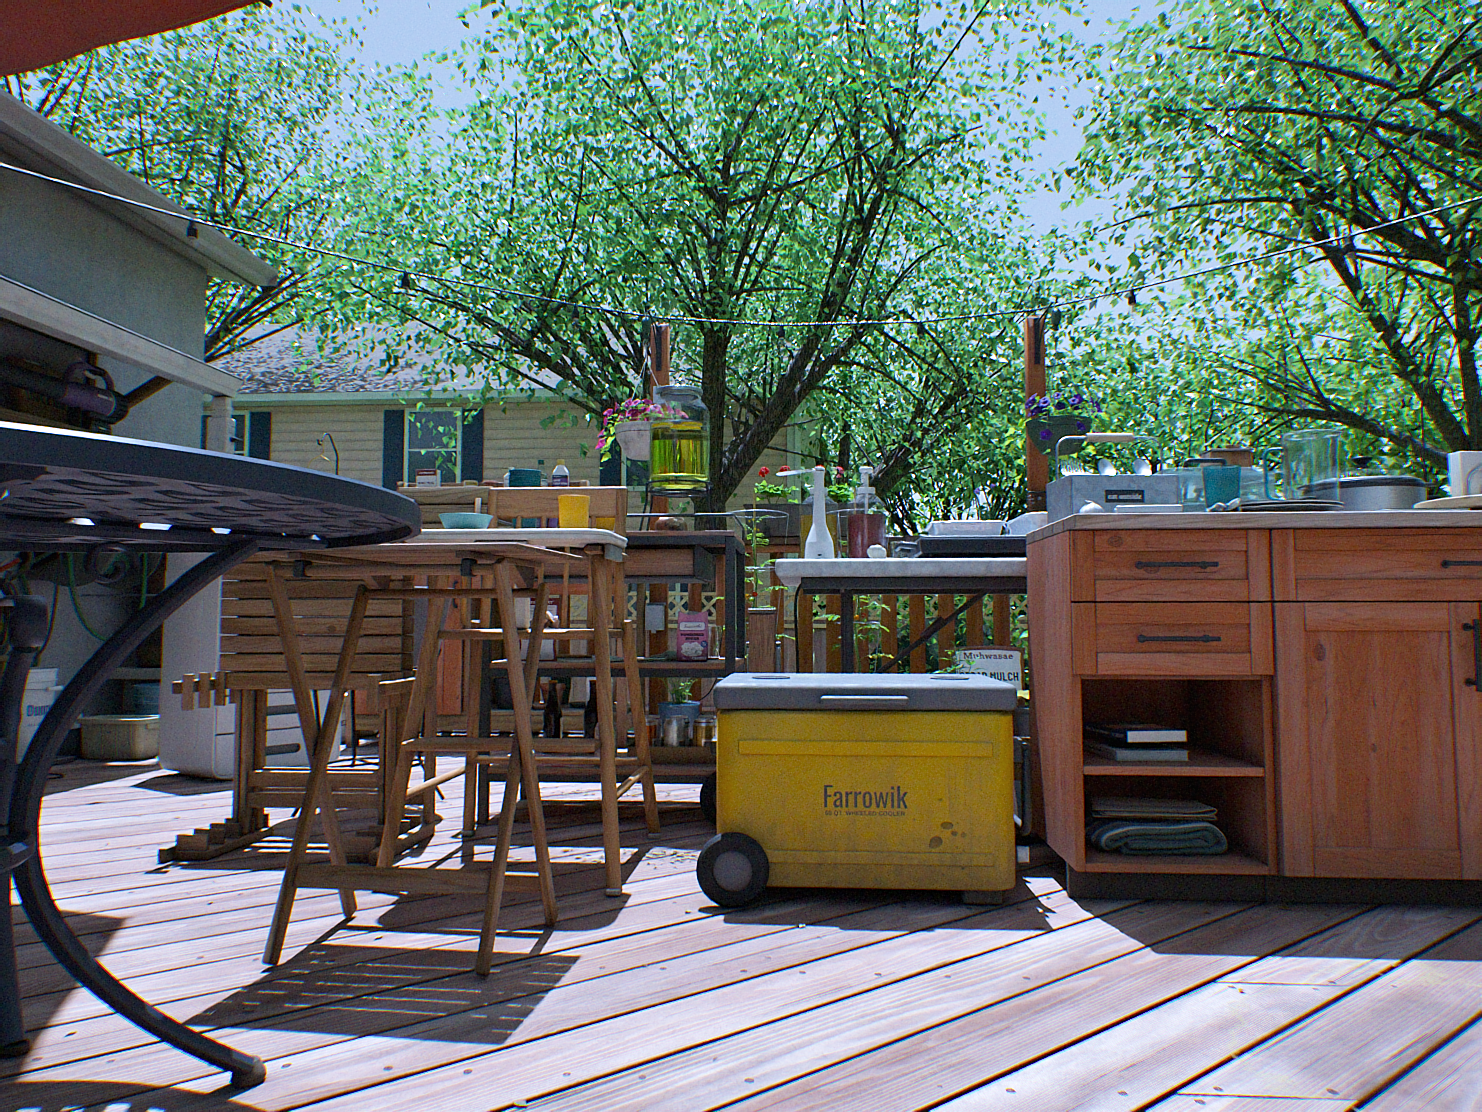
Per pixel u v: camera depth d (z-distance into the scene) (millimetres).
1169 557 2114
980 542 2644
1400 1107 1228
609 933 1911
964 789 2093
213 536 1283
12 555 3947
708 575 3257
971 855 2076
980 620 5185
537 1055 1377
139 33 3030
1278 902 2123
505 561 1714
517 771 1813
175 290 5497
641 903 2120
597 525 3047
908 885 2087
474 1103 1239
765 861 2076
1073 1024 1480
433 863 2466
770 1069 1333
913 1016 1512
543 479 5225
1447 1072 1323
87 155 4390
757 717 2132
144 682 4890
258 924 1969
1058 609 2236
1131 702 2515
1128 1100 1247
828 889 2233
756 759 2127
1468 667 2049
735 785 2127
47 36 3061
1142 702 2513
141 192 4754
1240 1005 1556
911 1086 1284
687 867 2425
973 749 2090
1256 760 2122
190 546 1547
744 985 1641
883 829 2098
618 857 2194
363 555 1826
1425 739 2053
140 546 1550
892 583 2675
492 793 3462
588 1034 1446
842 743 2109
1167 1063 1352
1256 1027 1470
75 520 1167
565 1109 1224
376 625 2658
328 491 890
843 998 1591
